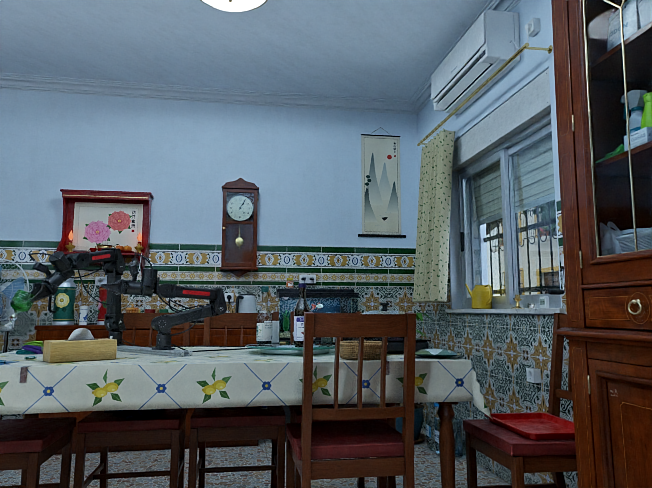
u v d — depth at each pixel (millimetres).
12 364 1878
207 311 2366
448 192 3611
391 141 4571
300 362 1923
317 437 2000
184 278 4169
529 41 2853
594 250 1676
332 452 1874
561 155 1851
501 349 3057
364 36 3493
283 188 4385
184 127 4325
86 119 4217
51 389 1787
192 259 4196
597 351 1655
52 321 3678
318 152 4467
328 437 2001
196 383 1855
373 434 2051
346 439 1971
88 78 4146
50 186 4115
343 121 4534
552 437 1993
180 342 3692
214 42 3577
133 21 3330
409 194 4542
